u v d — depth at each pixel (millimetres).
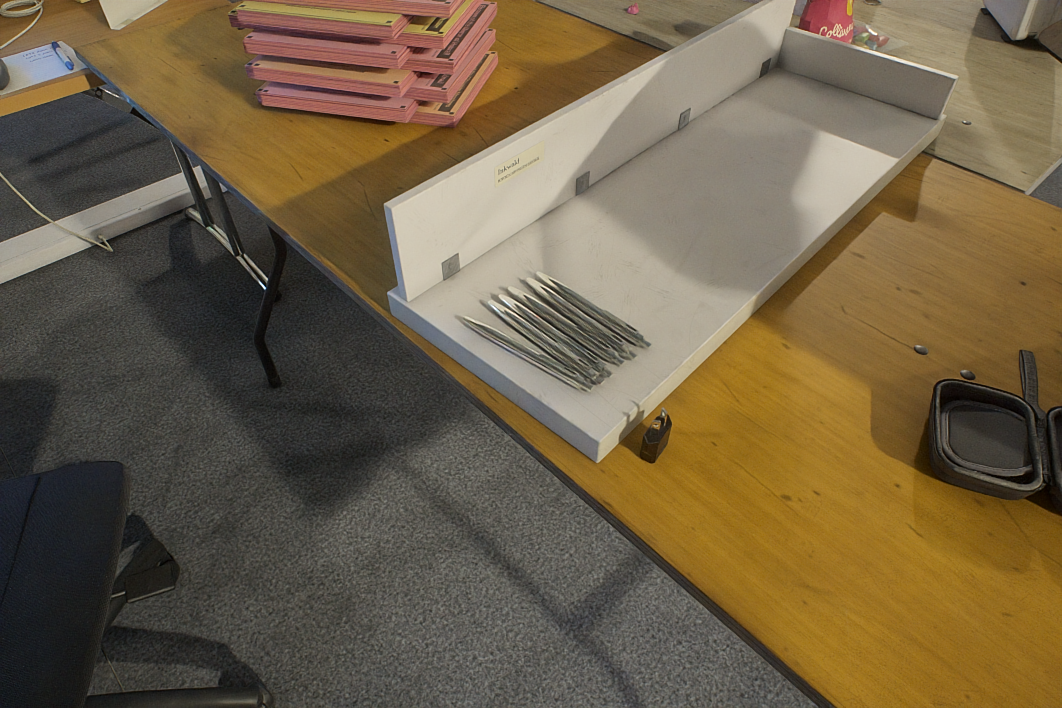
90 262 1972
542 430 596
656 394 594
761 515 538
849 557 514
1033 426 566
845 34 1006
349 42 891
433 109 954
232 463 1497
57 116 2560
